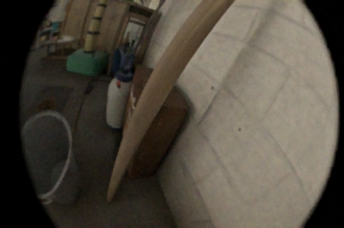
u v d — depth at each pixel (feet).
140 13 3.021
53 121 0.558
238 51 0.661
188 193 0.980
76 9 1.793
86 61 2.309
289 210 0.180
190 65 1.157
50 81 1.283
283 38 0.327
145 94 0.311
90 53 2.541
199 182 0.883
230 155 0.678
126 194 1.135
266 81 0.491
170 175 1.305
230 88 0.730
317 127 0.170
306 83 0.241
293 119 0.332
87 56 2.308
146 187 1.381
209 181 0.792
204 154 0.885
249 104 0.597
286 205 0.221
